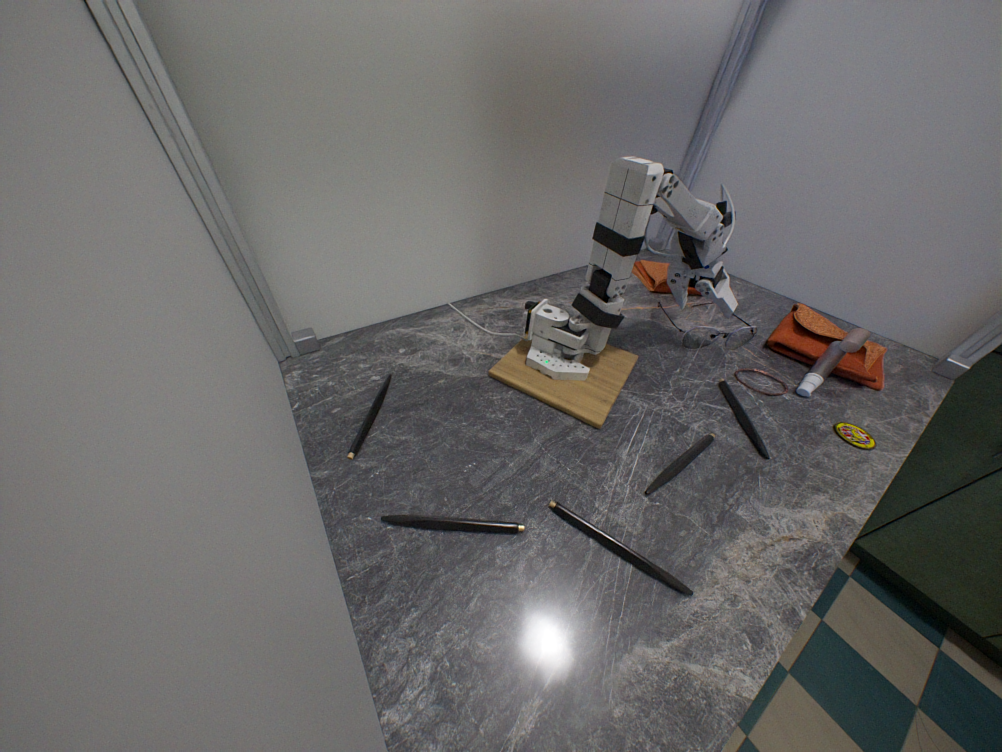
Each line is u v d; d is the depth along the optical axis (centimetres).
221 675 8.9
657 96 61.0
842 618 90.6
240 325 31.6
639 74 56.2
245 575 12.4
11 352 6.7
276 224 40.6
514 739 21.9
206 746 7.4
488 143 49.0
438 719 22.4
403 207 47.7
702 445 39.3
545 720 22.6
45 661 5.1
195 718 7.4
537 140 53.1
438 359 50.3
